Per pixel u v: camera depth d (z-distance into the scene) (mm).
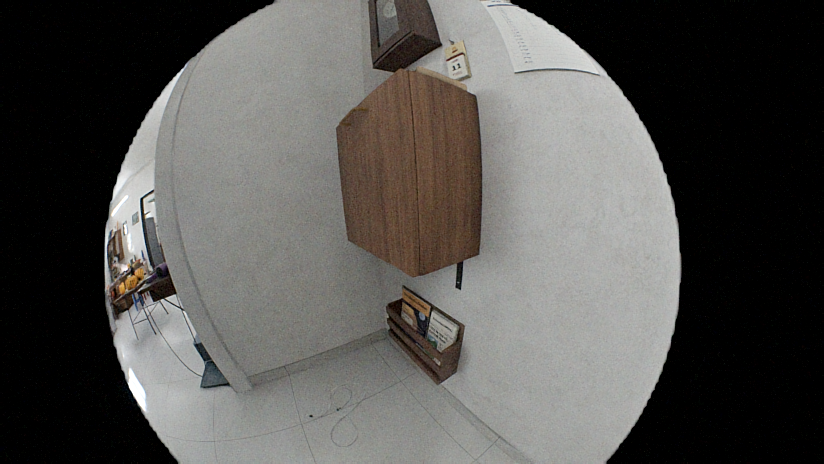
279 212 820
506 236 457
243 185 691
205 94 388
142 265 1908
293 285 956
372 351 1270
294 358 1069
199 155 518
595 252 266
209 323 714
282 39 445
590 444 201
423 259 439
